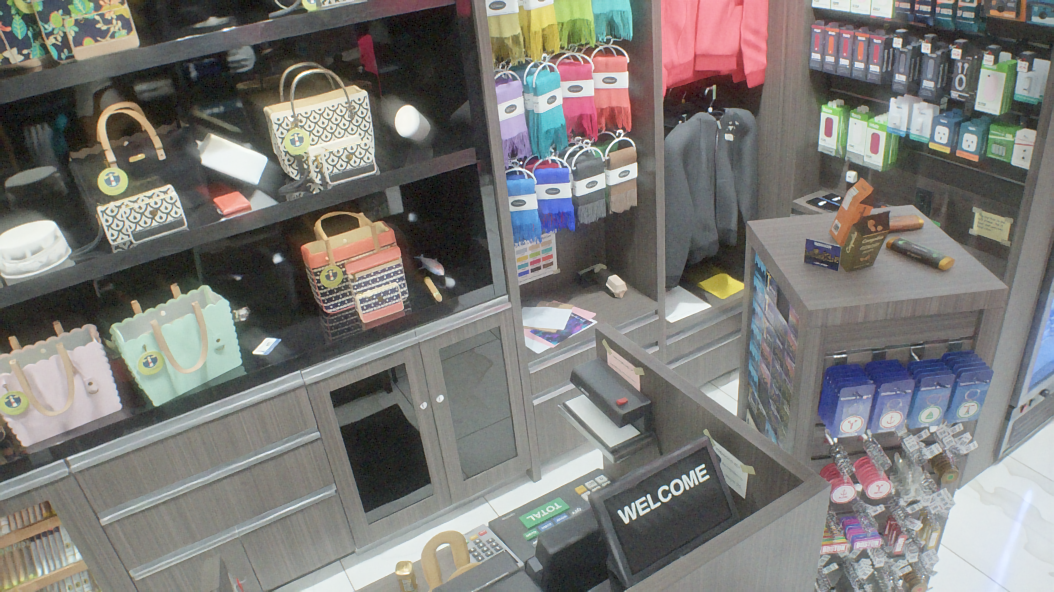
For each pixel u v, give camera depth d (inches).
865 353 49.32
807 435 51.97
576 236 126.02
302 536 103.54
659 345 125.95
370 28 98.01
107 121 86.13
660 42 101.97
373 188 89.71
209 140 85.52
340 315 100.55
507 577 45.48
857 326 48.22
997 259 101.99
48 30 68.19
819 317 47.15
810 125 119.41
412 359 101.51
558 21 99.01
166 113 89.23
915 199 111.08
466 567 47.17
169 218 79.84
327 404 97.38
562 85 103.86
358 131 91.74
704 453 47.44
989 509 108.63
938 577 99.62
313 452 99.13
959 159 102.78
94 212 79.54
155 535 91.68
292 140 86.74
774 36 115.52
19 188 83.82
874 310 47.11
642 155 112.11
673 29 109.47
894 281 48.79
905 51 98.40
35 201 85.26
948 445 50.34
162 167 82.39
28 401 79.48
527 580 45.08
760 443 49.73
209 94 90.97
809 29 111.06
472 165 97.04
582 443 130.34
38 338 91.23
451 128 99.02
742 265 140.39
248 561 100.48
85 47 69.07
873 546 54.04
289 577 105.16
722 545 42.77
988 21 92.52
